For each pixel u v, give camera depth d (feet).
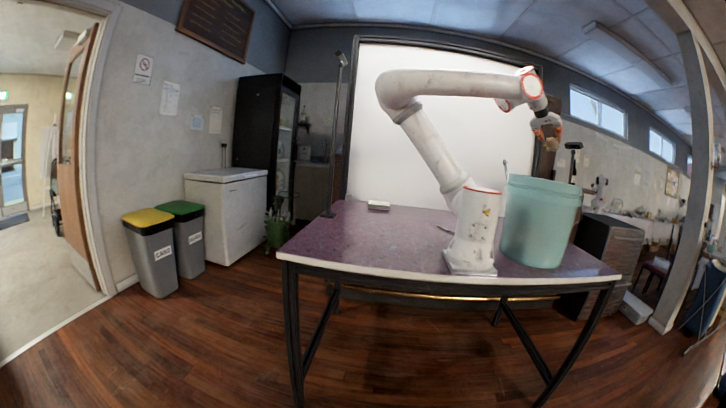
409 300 5.676
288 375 3.258
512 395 2.673
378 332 4.669
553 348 3.563
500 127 4.184
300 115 12.337
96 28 2.246
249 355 3.513
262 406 2.519
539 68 3.680
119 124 3.688
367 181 4.749
